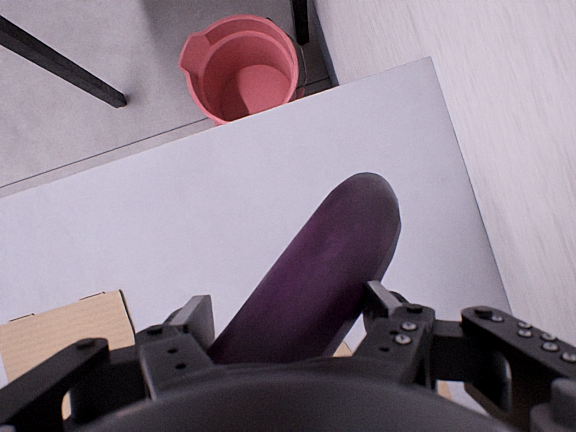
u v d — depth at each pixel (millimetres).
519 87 267
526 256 329
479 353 103
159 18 1243
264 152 411
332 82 1167
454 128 395
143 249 422
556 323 314
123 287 424
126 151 1253
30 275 432
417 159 398
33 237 432
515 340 88
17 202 433
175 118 1240
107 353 106
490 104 312
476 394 103
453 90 371
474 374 104
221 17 1227
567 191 251
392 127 400
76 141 1266
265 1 1216
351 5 658
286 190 409
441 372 106
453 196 395
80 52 1264
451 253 396
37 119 1277
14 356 430
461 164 395
